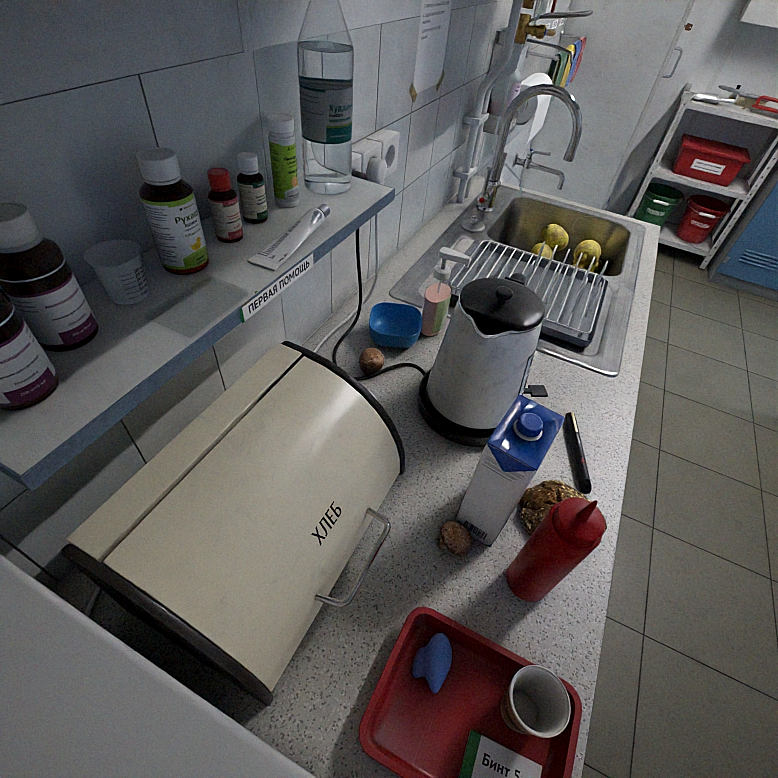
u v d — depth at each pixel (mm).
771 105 2538
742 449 1893
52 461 286
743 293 2793
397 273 1027
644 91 1864
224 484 444
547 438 480
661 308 2589
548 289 1032
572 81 1843
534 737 451
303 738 438
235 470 455
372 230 921
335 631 507
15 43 296
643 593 1432
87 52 336
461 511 577
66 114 338
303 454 495
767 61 2433
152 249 453
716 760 1143
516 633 521
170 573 386
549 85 1039
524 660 476
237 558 417
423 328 872
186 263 418
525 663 474
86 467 487
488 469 494
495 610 537
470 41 1001
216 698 454
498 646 483
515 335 575
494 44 1145
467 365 618
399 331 876
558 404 784
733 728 1195
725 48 2476
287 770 219
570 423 737
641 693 1237
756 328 2536
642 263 1163
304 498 479
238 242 476
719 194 2919
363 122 728
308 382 546
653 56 1781
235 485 447
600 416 773
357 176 681
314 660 485
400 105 820
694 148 2593
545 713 445
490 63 1176
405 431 713
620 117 1958
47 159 338
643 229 1296
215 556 408
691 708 1220
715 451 1872
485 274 1053
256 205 490
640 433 1906
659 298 2662
